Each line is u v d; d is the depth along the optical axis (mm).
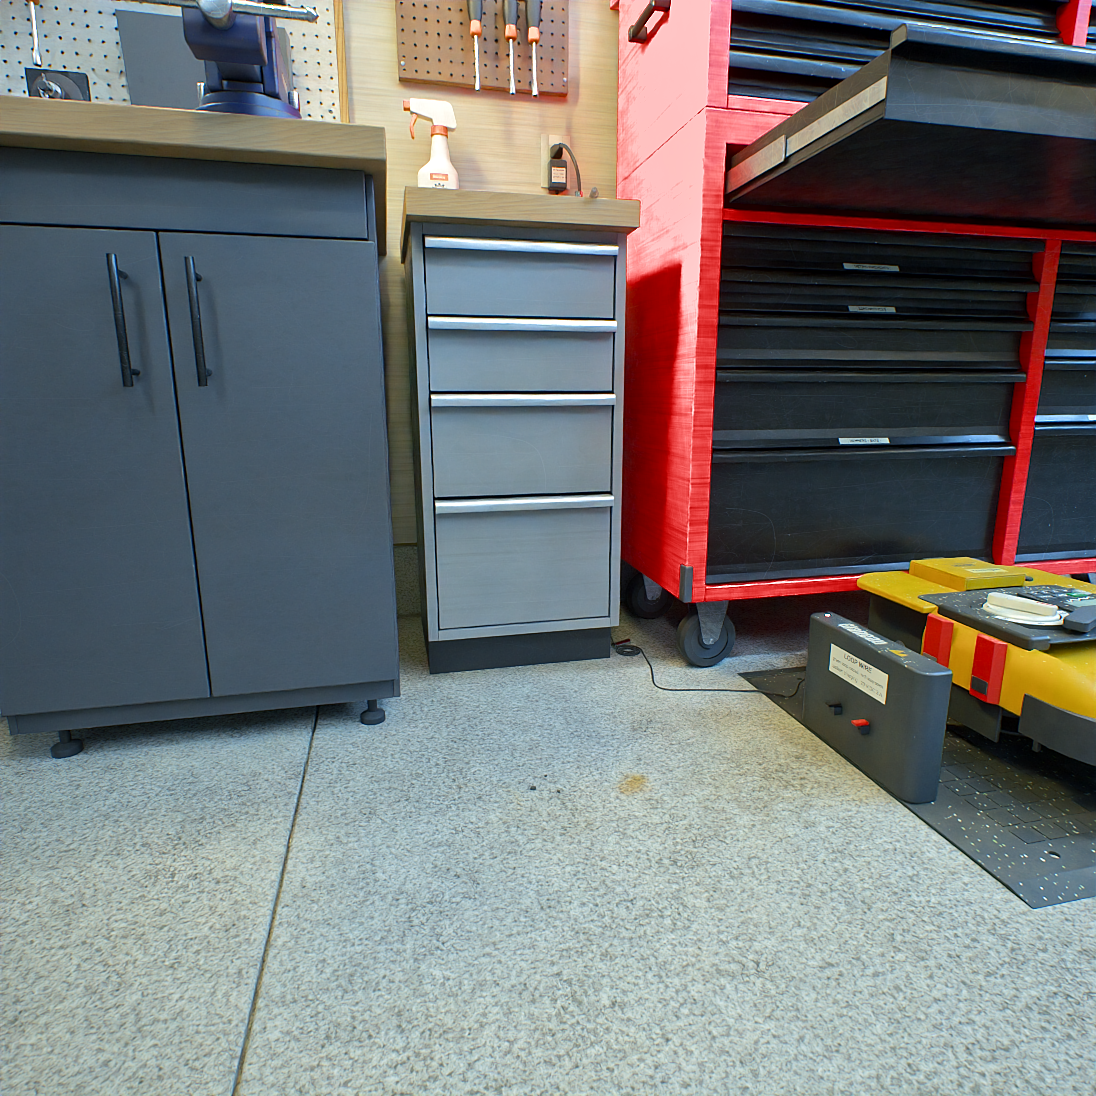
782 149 1016
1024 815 926
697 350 1231
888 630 1304
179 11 1377
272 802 971
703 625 1408
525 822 924
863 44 1228
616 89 1619
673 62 1257
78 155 894
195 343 930
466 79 1520
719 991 662
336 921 751
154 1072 584
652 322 1419
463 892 794
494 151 1587
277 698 1120
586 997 656
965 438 1421
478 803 967
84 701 1034
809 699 1166
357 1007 646
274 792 995
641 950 711
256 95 902
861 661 1029
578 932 735
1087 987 665
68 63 1354
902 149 935
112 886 806
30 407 939
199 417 989
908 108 812
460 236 1207
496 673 1417
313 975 682
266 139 897
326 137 912
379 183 1035
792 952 708
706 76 1137
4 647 994
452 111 1468
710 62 1133
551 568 1375
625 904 775
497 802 969
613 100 1623
